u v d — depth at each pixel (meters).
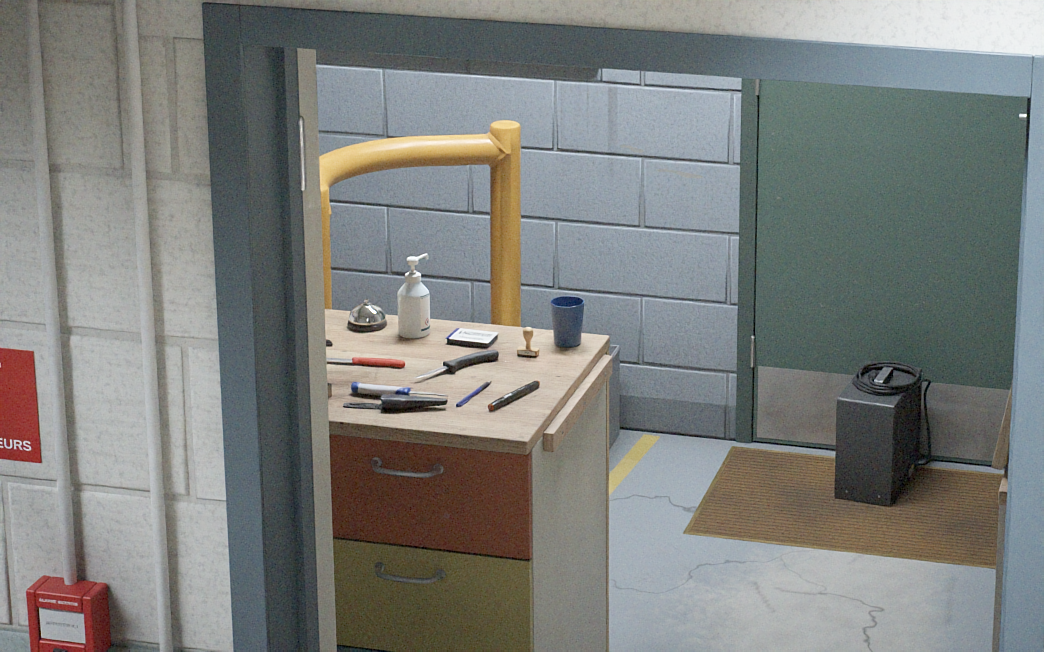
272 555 2.890
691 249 6.635
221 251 2.764
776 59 2.538
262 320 2.805
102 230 2.804
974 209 6.405
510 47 2.608
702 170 6.563
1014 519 2.616
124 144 2.766
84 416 2.879
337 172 5.829
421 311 5.009
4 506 2.948
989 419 6.557
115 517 2.909
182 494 2.877
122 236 2.799
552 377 4.812
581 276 6.738
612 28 2.575
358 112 6.767
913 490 6.437
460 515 4.585
